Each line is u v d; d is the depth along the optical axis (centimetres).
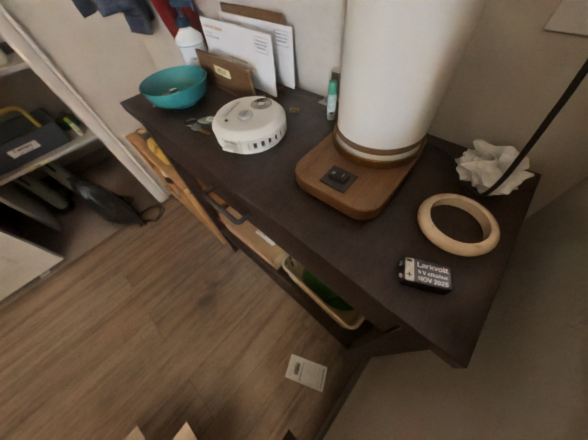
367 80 21.9
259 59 42.5
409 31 17.6
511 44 25.5
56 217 138.7
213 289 104.8
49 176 151.7
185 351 90.4
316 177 29.1
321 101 45.0
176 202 139.0
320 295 72.8
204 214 94.8
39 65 76.7
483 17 25.7
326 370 83.4
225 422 76.9
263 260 85.8
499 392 19.8
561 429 13.8
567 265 21.9
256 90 48.0
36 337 97.7
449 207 28.0
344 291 31.6
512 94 28.1
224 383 83.3
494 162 26.0
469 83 30.3
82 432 78.0
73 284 111.3
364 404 52.0
